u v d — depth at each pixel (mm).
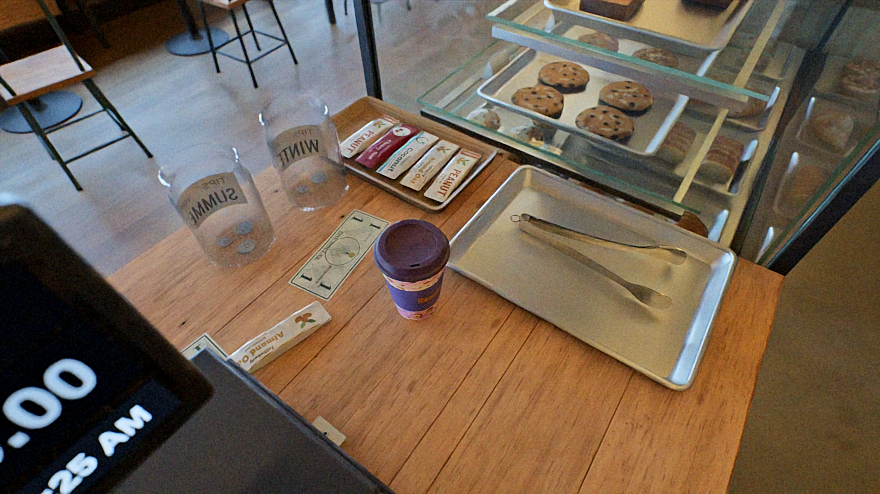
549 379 508
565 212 676
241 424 309
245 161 2192
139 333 205
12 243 161
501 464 450
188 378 230
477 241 639
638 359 523
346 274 602
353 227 657
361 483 285
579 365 519
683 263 614
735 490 1264
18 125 2353
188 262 616
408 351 530
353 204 689
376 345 535
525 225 638
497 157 762
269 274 603
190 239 643
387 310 567
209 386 243
